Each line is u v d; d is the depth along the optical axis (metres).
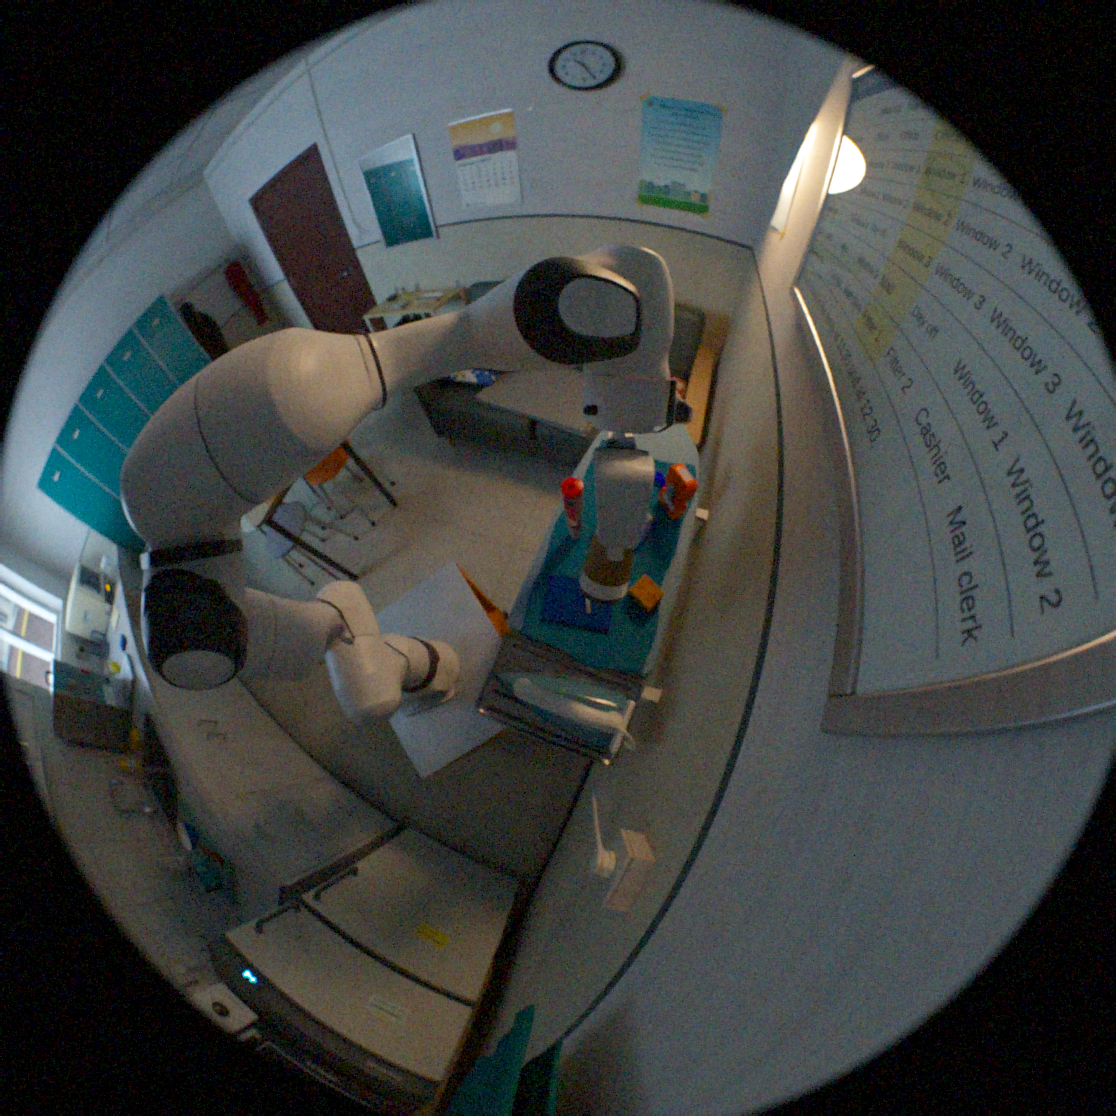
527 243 1.125
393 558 1.611
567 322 0.189
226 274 0.957
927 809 0.051
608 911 0.283
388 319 1.775
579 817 0.876
